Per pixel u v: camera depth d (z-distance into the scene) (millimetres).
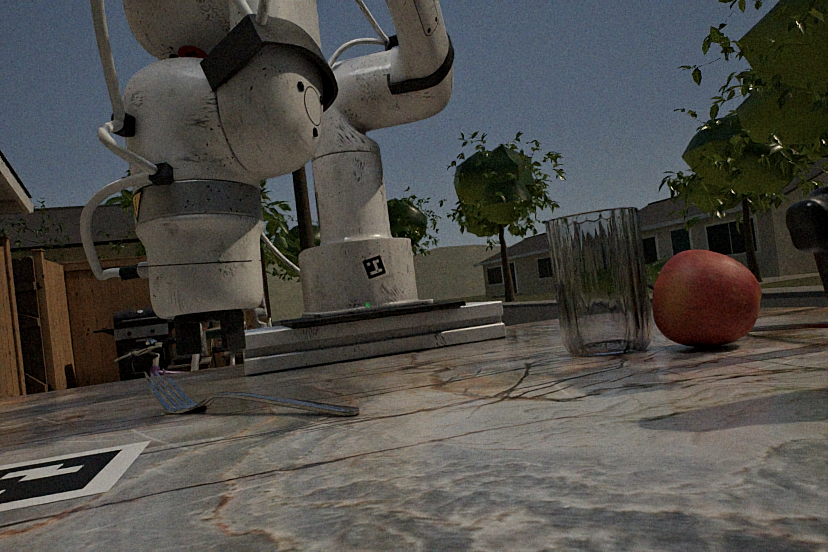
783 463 160
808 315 500
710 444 184
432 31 557
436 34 565
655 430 207
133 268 385
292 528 155
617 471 169
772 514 129
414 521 150
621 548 122
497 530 138
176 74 345
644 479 160
